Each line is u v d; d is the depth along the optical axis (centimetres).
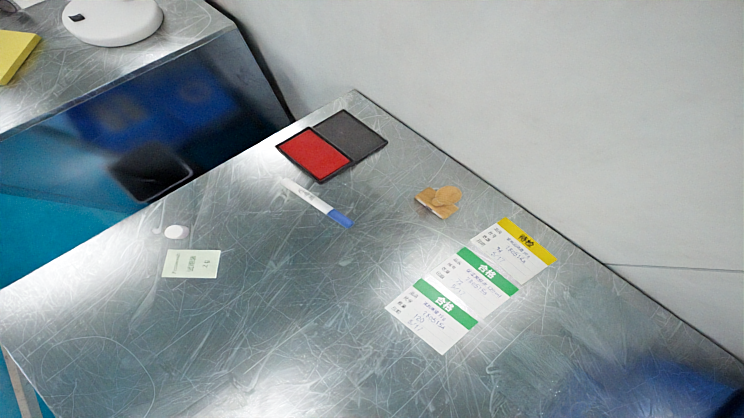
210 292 33.1
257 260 34.3
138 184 69.3
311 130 39.4
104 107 47.7
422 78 30.0
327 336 31.8
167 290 33.2
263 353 31.2
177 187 80.2
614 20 15.1
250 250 34.7
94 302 32.7
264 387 30.2
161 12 48.6
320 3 31.6
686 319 32.8
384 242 35.2
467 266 34.3
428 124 36.8
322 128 39.8
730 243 21.1
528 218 36.3
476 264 34.3
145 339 31.5
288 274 33.9
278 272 33.9
